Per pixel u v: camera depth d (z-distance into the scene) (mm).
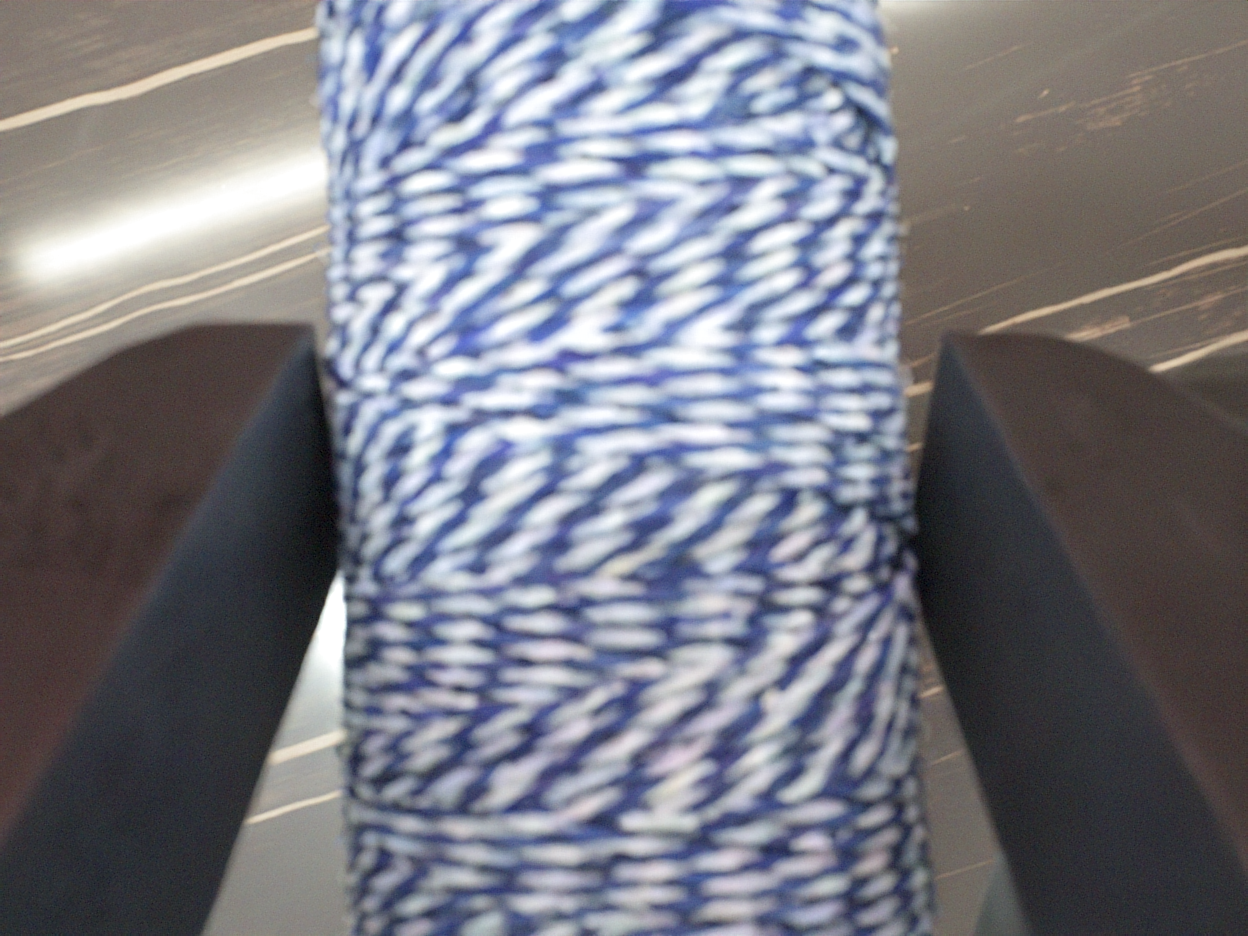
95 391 82
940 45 273
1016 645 74
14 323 267
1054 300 280
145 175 266
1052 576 68
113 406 80
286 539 86
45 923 51
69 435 77
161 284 268
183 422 78
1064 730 66
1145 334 282
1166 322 282
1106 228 279
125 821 59
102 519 68
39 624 59
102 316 268
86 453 75
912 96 273
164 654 64
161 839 64
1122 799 58
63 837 53
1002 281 279
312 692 279
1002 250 278
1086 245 279
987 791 80
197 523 68
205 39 264
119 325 269
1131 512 69
